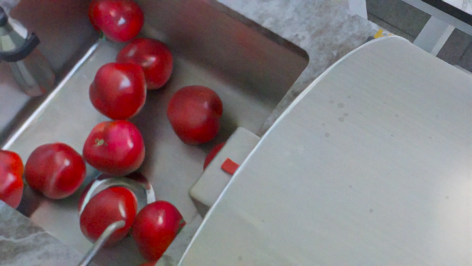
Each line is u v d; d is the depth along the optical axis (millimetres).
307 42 1541
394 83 1208
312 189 1097
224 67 1770
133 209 1614
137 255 1651
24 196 1697
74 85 1787
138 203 1691
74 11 1740
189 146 1736
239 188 1100
